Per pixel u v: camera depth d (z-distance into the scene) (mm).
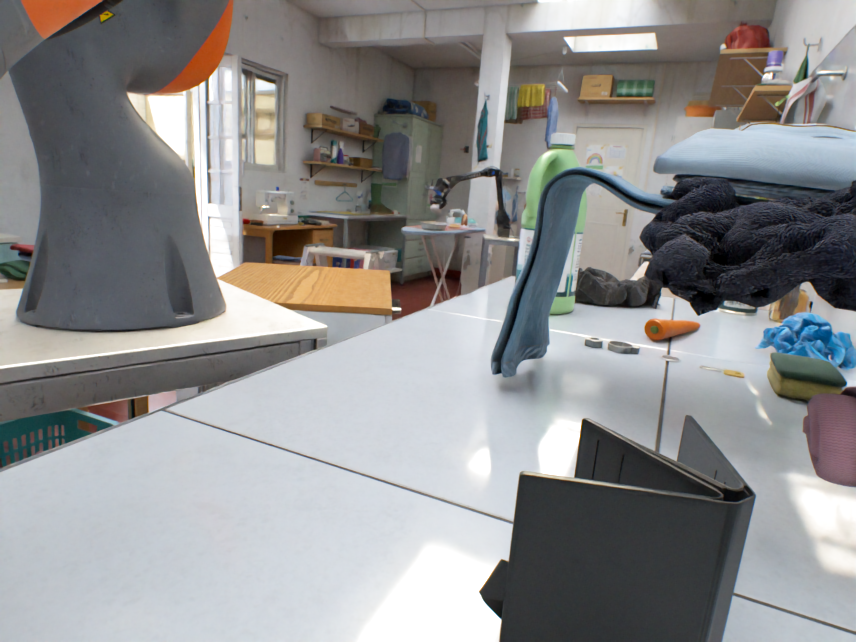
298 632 238
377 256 3185
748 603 276
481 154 4785
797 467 431
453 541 308
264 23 4652
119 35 585
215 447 395
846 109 1418
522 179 6808
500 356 554
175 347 589
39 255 632
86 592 251
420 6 4716
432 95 7111
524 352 603
